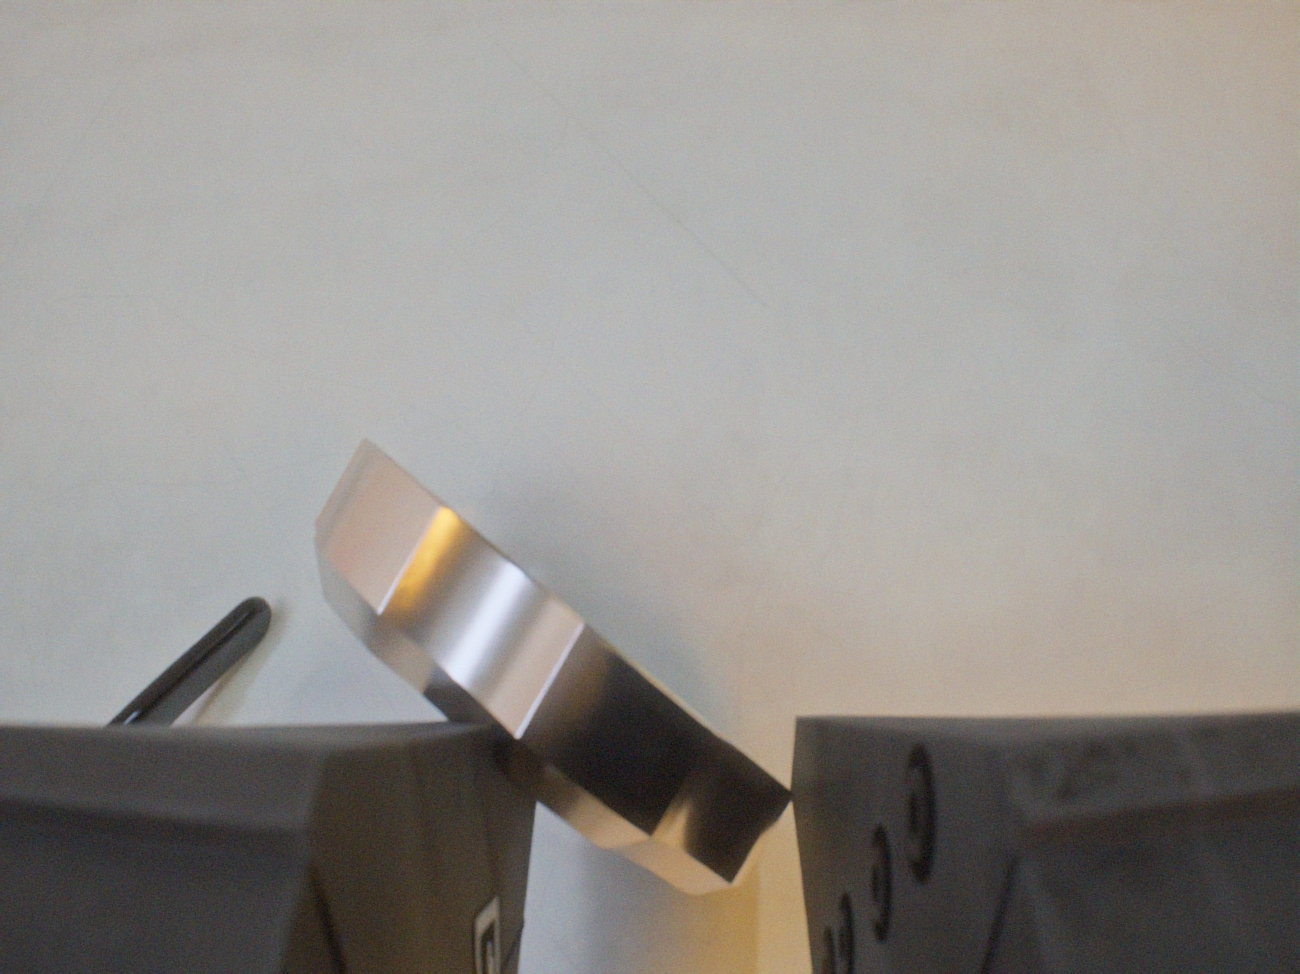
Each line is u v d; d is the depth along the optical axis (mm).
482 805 102
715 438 179
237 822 50
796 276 183
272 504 188
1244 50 180
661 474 179
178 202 205
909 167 184
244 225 201
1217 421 167
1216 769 50
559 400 184
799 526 174
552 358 186
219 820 50
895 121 186
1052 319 175
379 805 64
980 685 165
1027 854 50
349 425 189
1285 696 156
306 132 203
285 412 191
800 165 187
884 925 80
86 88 217
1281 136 175
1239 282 171
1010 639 165
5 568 195
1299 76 177
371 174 199
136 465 194
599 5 199
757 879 164
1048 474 170
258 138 205
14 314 207
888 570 171
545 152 194
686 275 185
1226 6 182
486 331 189
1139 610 163
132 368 199
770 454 177
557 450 182
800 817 135
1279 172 174
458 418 186
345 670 180
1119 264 175
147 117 212
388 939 64
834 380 178
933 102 186
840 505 174
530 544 180
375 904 62
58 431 199
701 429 180
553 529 180
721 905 164
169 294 201
